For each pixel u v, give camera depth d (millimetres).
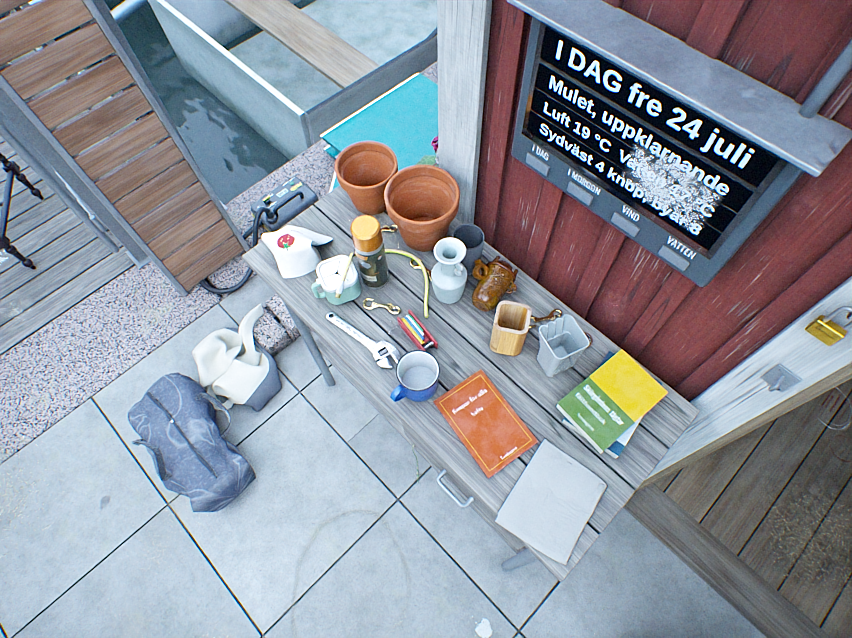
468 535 1805
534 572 1750
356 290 1212
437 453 1079
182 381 1884
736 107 624
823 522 1806
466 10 898
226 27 3651
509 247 1348
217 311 2220
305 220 1355
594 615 1691
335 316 1217
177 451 1747
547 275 1302
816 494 1848
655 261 994
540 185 1097
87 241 2396
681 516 1816
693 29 658
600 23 699
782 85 639
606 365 1117
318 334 1211
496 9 883
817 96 590
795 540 1782
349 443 1957
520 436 1083
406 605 1712
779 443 1930
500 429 1091
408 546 1792
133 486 1898
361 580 1747
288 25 3192
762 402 983
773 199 681
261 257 1305
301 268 1266
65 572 1772
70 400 2049
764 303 870
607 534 1800
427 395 1103
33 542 1817
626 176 833
